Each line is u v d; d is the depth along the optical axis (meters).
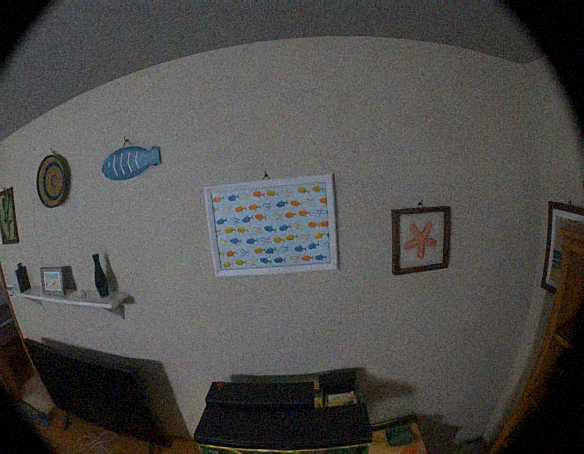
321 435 0.780
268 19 0.786
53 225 1.170
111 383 1.078
